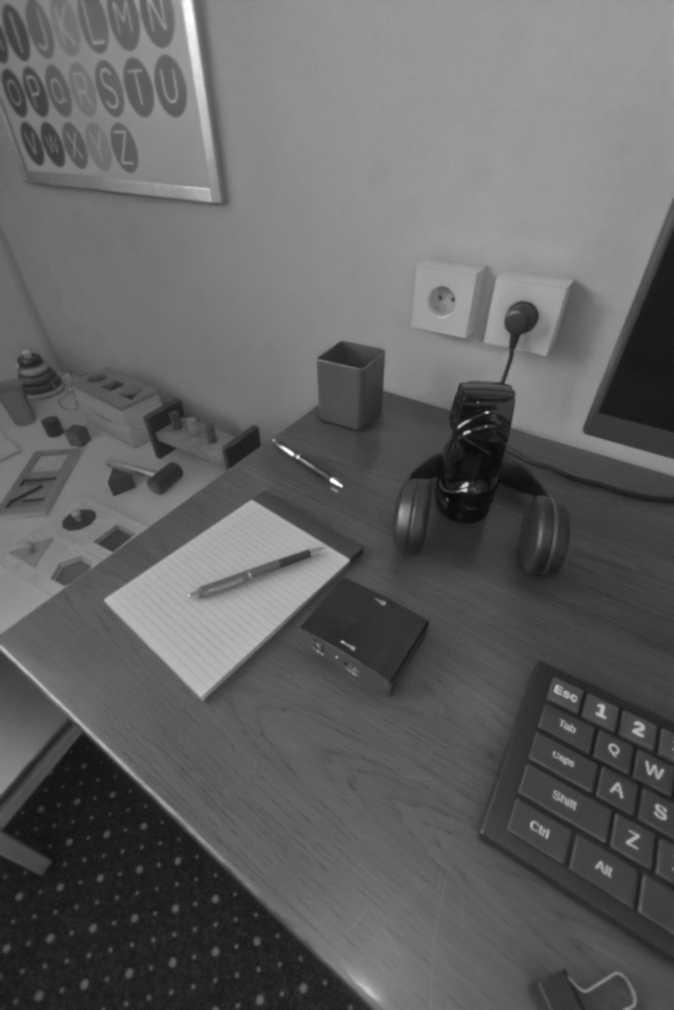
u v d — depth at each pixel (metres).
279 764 0.336
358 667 0.374
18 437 1.133
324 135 0.635
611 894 0.267
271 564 0.457
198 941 0.816
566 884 0.274
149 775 0.332
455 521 0.523
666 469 0.625
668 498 0.540
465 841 0.300
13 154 1.030
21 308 1.340
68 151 0.919
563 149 0.503
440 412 0.705
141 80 0.739
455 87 0.526
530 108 0.499
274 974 0.784
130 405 1.031
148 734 0.353
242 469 0.604
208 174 0.766
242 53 0.636
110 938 0.821
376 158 0.614
